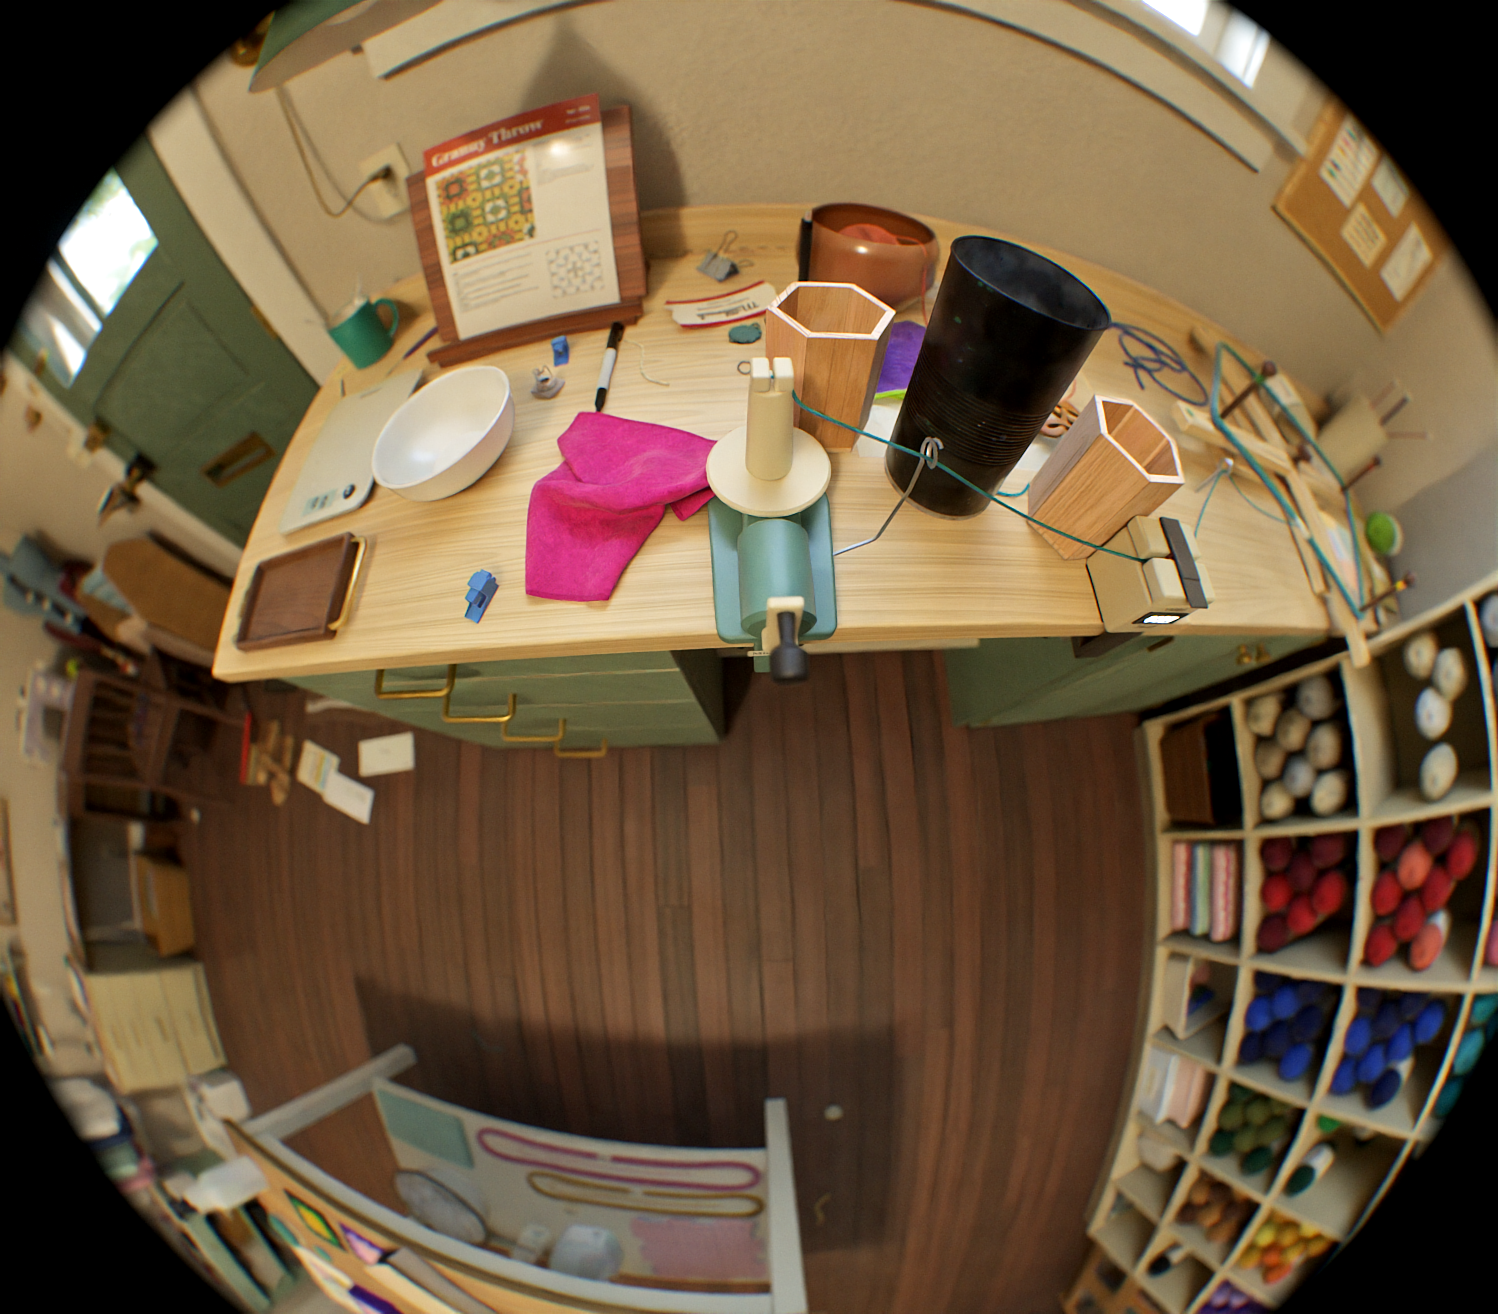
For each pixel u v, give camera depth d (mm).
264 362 416
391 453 337
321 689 497
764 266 467
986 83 202
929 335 234
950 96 238
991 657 968
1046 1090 885
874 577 340
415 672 454
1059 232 406
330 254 316
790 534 291
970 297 182
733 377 399
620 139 264
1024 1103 878
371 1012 931
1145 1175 576
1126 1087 839
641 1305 240
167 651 887
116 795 706
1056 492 307
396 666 353
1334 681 507
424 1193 550
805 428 342
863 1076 941
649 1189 664
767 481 308
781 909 1075
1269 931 545
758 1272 549
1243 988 560
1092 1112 834
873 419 384
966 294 183
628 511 329
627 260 388
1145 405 419
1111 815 1118
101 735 655
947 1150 846
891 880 1092
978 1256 652
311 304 370
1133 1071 842
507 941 1036
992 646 961
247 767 1085
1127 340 465
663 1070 948
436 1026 944
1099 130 208
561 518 338
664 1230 603
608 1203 635
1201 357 486
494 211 303
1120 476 248
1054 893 1066
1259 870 643
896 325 407
